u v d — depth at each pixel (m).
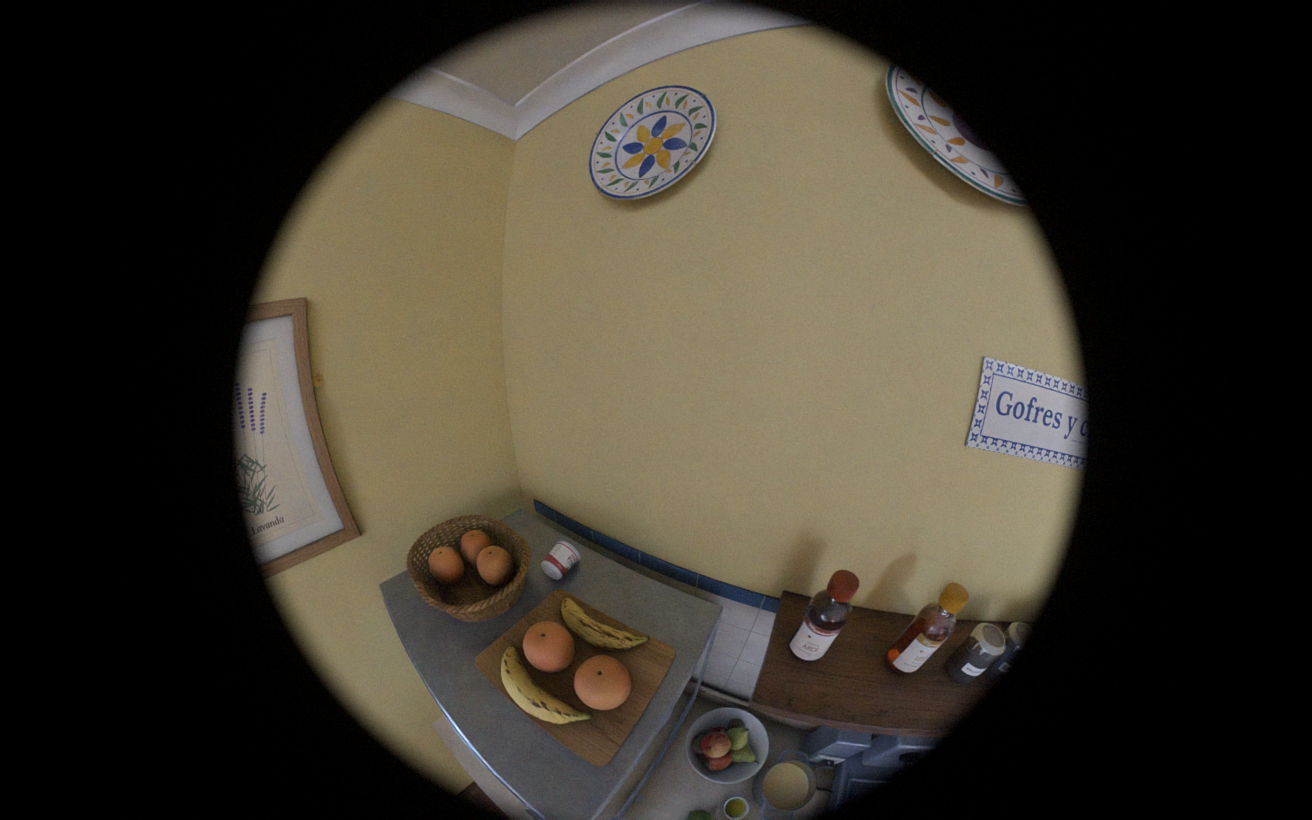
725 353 0.409
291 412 0.239
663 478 0.525
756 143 0.285
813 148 0.249
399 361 0.449
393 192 0.310
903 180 0.204
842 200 0.261
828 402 0.350
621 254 0.450
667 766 0.414
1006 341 0.187
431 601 0.308
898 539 0.326
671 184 0.336
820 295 0.319
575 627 0.352
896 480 0.317
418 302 0.458
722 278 0.380
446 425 0.581
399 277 0.400
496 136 0.450
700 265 0.390
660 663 0.323
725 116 0.286
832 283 0.306
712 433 0.452
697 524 0.512
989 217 0.149
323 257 0.236
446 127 0.328
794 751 0.371
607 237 0.454
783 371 0.373
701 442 0.466
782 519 0.424
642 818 0.255
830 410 0.351
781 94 0.230
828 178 0.258
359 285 0.326
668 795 0.324
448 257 0.489
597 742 0.198
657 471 0.528
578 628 0.349
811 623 0.281
